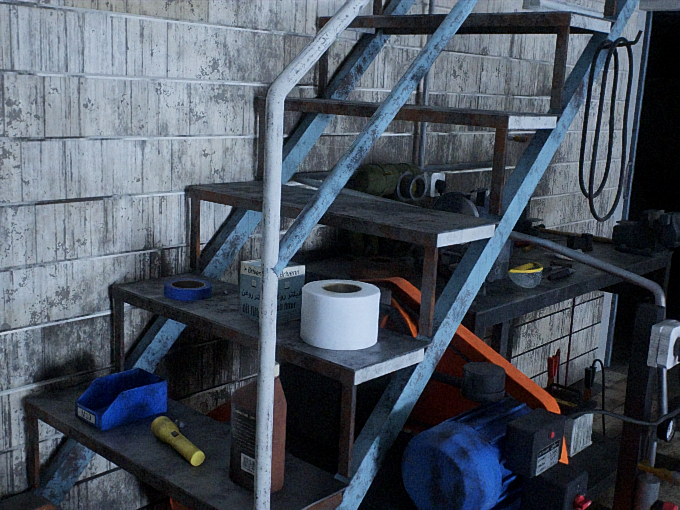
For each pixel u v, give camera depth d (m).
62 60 1.822
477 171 3.164
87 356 2.004
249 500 1.469
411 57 2.740
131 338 2.092
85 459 1.980
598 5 3.667
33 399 1.870
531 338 3.747
